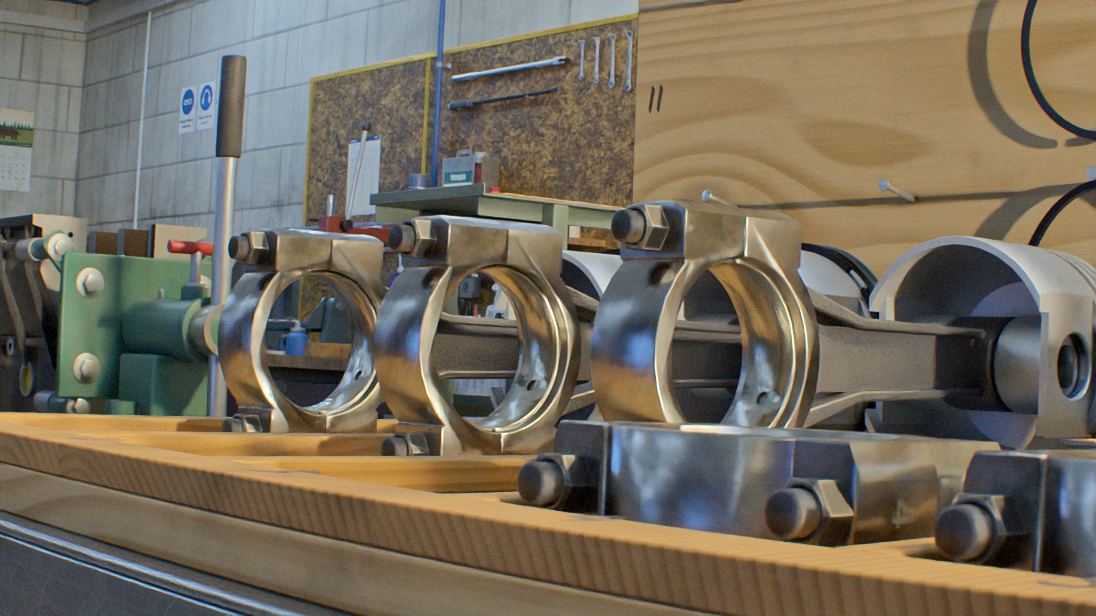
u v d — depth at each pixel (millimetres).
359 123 6257
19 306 2001
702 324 602
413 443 520
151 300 1869
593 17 5289
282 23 6789
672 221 444
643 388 437
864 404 614
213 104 7205
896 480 290
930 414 589
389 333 525
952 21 687
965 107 681
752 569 249
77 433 499
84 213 8235
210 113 7221
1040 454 256
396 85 6081
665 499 306
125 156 7889
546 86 5419
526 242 541
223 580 370
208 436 530
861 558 251
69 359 1848
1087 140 633
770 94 767
